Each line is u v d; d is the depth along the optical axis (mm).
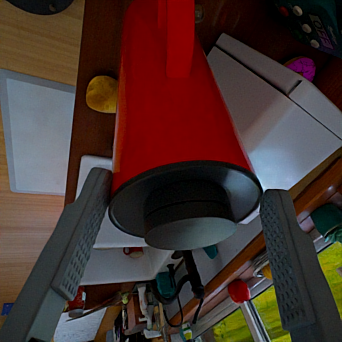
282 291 102
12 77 1225
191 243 148
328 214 563
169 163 111
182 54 146
